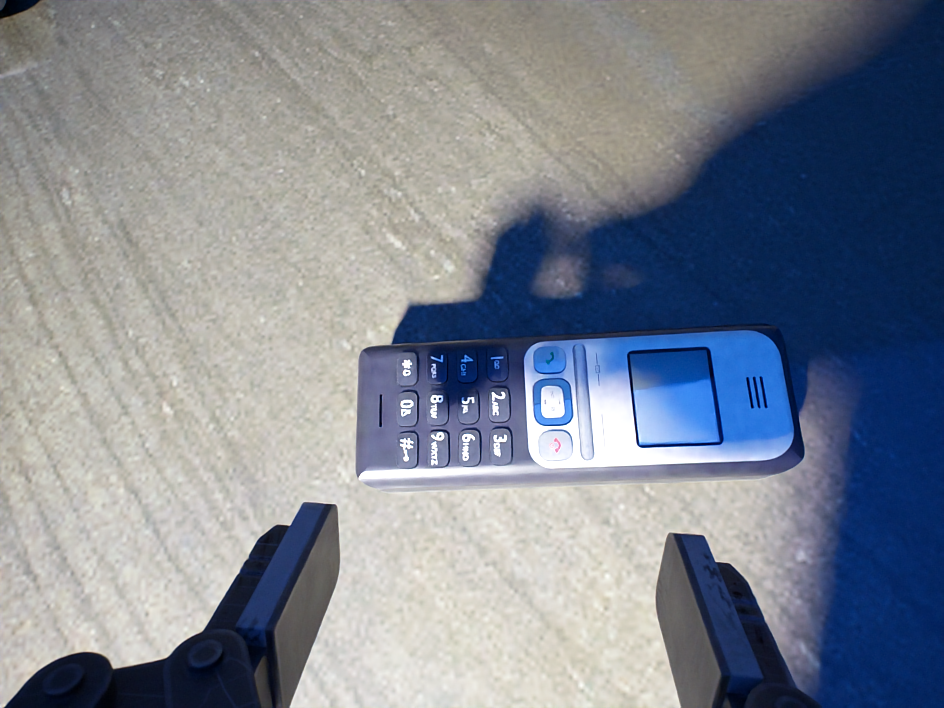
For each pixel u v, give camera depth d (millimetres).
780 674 103
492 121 256
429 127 258
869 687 185
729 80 250
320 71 273
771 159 238
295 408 228
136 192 264
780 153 238
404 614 204
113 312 248
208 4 291
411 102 263
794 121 242
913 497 198
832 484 202
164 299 247
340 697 198
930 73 242
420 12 277
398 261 242
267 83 274
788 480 204
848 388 210
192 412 232
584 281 231
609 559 202
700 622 109
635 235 235
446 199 247
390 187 252
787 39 253
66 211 264
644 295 227
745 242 229
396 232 245
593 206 240
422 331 232
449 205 246
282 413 228
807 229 228
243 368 235
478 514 210
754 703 92
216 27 286
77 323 248
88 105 280
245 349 237
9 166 275
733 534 201
